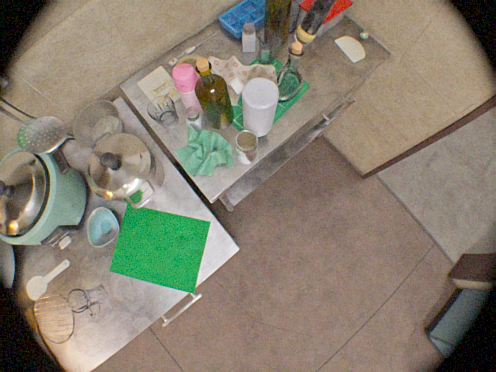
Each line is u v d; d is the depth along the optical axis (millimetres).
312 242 1497
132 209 726
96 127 773
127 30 668
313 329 1366
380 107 1083
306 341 1349
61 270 672
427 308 1386
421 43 725
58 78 623
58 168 601
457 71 679
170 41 816
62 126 474
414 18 685
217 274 1446
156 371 1294
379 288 1424
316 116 807
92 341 625
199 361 1316
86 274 675
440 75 742
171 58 833
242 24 860
